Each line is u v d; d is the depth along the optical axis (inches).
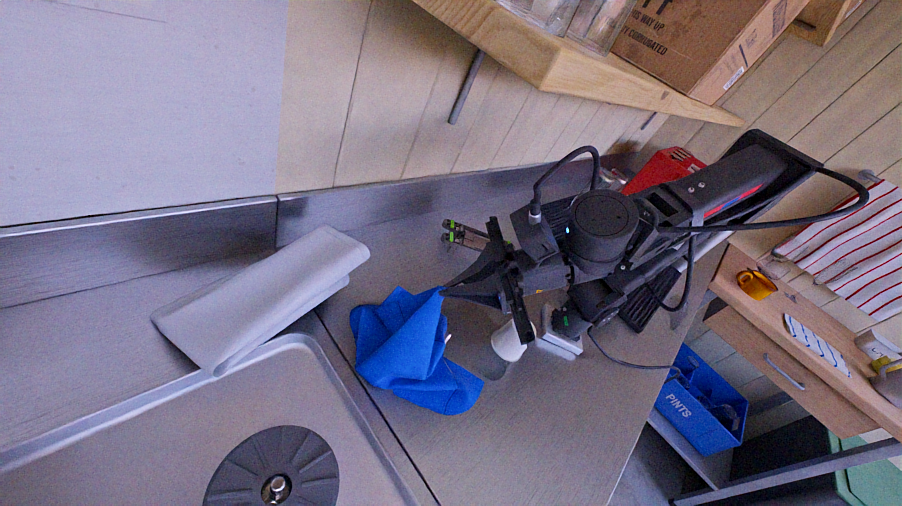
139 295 16.19
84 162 12.47
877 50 46.71
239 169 16.53
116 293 15.85
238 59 13.25
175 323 14.69
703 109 24.87
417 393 18.20
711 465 57.02
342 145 19.79
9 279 13.16
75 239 13.65
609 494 18.66
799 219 11.84
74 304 14.88
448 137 25.54
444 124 24.17
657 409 61.18
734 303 45.80
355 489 14.06
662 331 32.36
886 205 47.26
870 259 49.54
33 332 13.65
